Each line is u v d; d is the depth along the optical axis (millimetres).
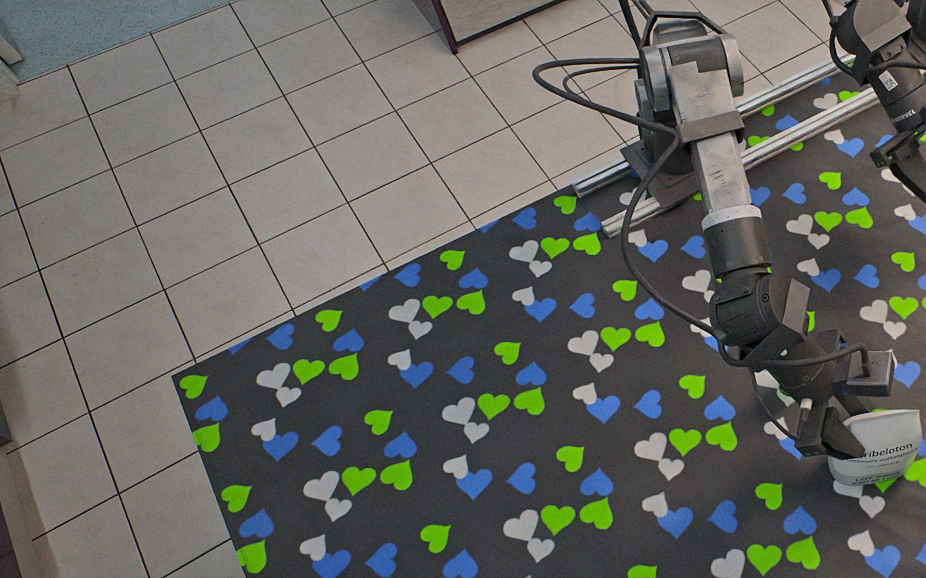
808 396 834
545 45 2580
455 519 959
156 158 2304
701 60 799
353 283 2124
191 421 1006
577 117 2435
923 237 1185
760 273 779
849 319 1113
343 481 976
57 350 1998
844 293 1133
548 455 1002
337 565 928
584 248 1155
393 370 1051
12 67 2457
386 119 2405
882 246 1174
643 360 1071
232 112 2398
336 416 1017
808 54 2600
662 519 968
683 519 969
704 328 779
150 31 2553
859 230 1187
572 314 1101
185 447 1888
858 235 1183
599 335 1087
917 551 959
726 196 780
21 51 2491
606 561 941
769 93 1292
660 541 955
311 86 2460
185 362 1996
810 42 2627
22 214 2194
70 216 2196
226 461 983
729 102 789
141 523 1798
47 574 1736
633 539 955
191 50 2517
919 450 1022
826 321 1110
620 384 1053
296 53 2526
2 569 1554
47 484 1833
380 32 2583
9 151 2298
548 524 960
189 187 2258
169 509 1816
